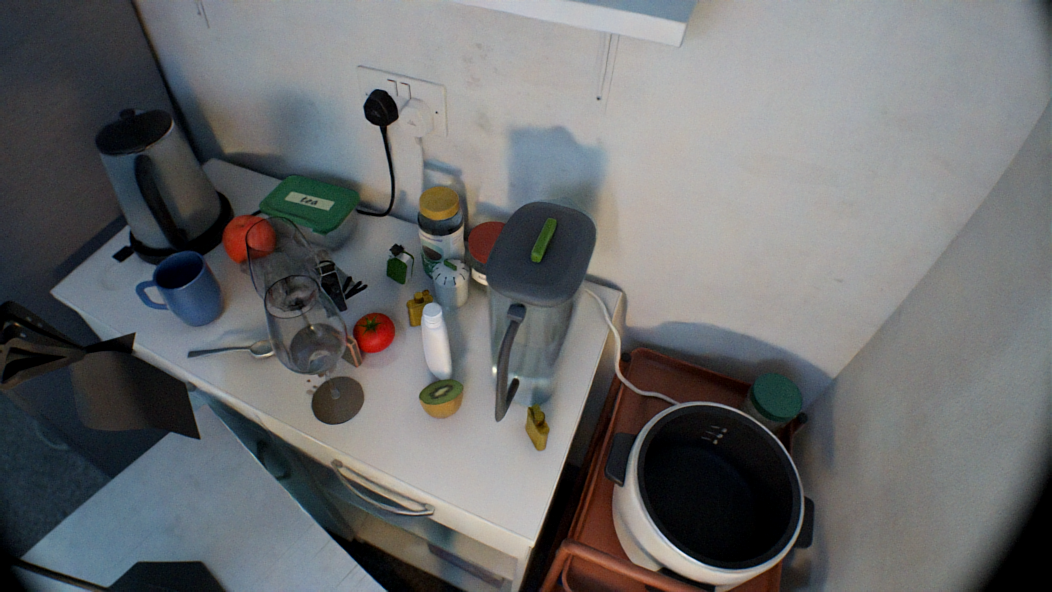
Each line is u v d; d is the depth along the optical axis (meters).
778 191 0.630
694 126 0.620
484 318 0.787
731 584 0.554
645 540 0.577
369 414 0.673
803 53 0.515
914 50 0.467
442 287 0.761
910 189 0.557
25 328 0.380
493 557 0.910
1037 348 0.375
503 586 1.173
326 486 0.989
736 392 0.843
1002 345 0.427
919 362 0.567
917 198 0.559
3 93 0.682
